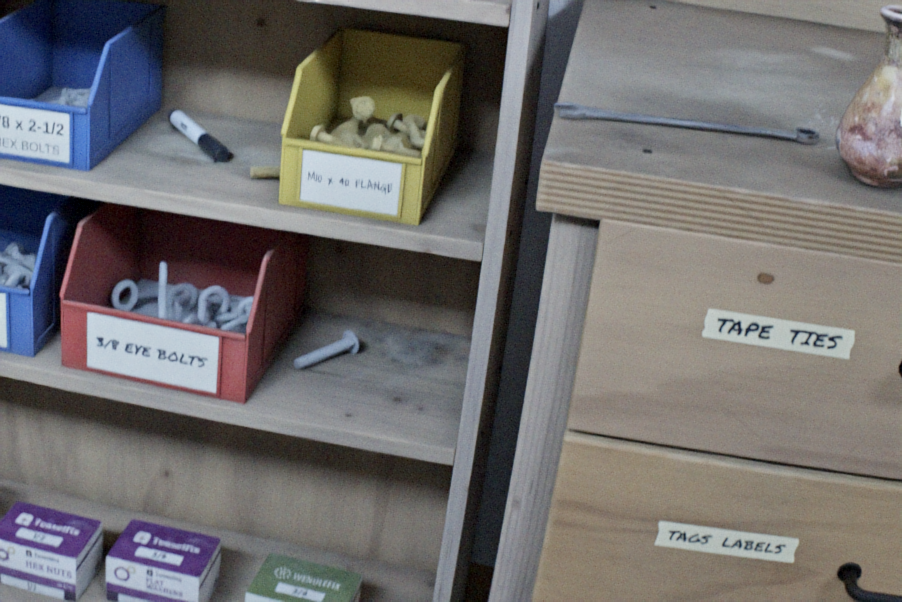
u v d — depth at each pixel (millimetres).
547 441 1005
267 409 1431
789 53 1219
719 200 884
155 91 1594
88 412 1814
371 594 1680
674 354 929
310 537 1768
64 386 1490
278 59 1565
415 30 1503
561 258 955
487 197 1393
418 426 1406
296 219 1336
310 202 1344
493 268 1285
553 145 945
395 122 1486
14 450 1877
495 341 1379
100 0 1598
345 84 1533
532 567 1045
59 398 1821
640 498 974
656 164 917
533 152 1513
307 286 1648
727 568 969
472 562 1713
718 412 932
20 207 1729
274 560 1633
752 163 926
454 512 1385
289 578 1600
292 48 1556
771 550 952
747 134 987
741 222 884
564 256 954
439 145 1379
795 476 928
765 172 910
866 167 872
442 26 1491
